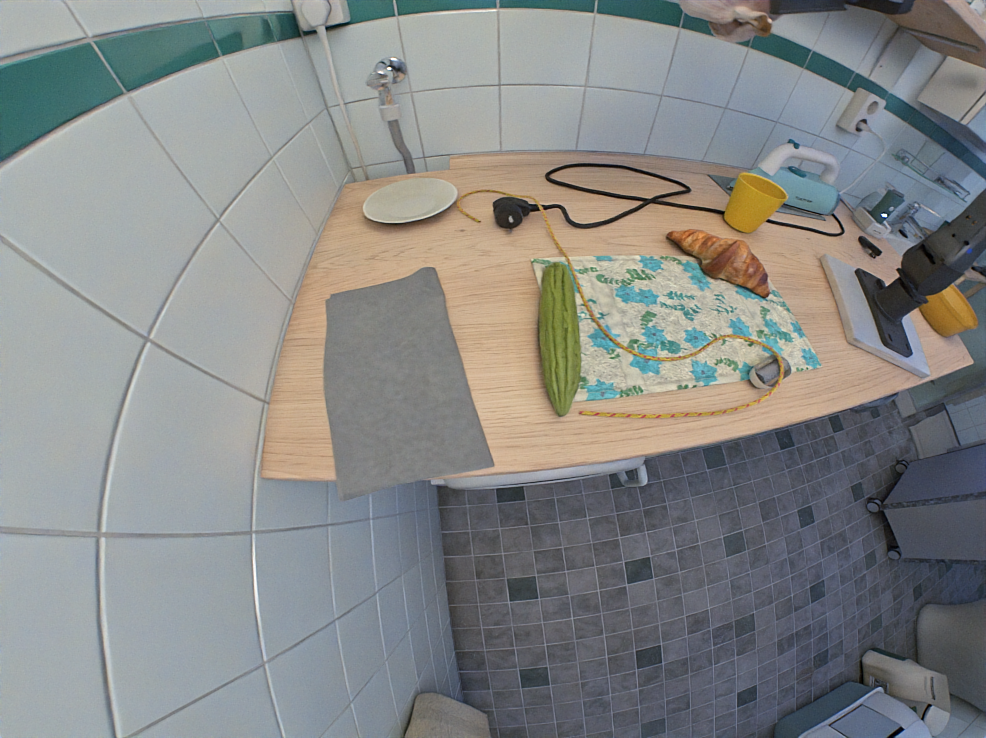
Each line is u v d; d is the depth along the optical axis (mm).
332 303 348
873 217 438
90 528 84
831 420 1118
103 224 108
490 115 466
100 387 114
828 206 442
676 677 655
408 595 556
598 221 420
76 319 99
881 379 285
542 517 1007
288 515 283
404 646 444
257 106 234
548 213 428
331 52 305
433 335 319
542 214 393
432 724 298
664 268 367
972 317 273
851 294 339
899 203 371
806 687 505
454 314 338
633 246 393
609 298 342
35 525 54
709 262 337
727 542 912
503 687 684
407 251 392
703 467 1066
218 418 219
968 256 156
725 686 597
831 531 864
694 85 387
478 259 380
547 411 283
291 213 347
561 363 265
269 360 304
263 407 286
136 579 97
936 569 613
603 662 721
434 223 420
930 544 542
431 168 565
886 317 304
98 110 75
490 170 500
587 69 381
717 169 541
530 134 509
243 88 201
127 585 89
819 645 604
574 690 667
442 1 255
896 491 797
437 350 309
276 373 306
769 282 360
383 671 334
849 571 752
